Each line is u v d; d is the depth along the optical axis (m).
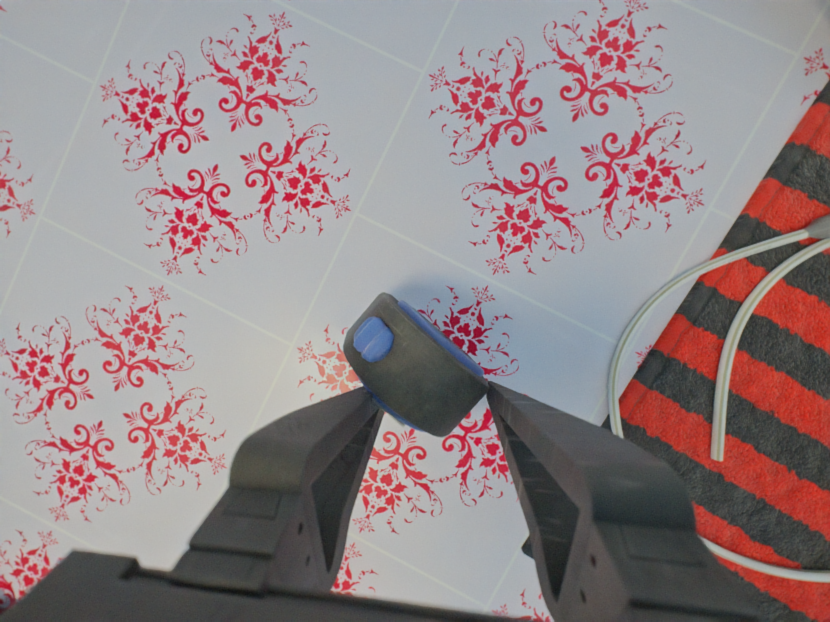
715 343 0.161
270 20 0.171
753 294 0.156
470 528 0.176
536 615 0.176
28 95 0.180
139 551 0.188
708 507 0.164
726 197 0.161
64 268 0.183
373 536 0.180
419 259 0.171
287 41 0.171
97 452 0.187
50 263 0.184
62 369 0.186
